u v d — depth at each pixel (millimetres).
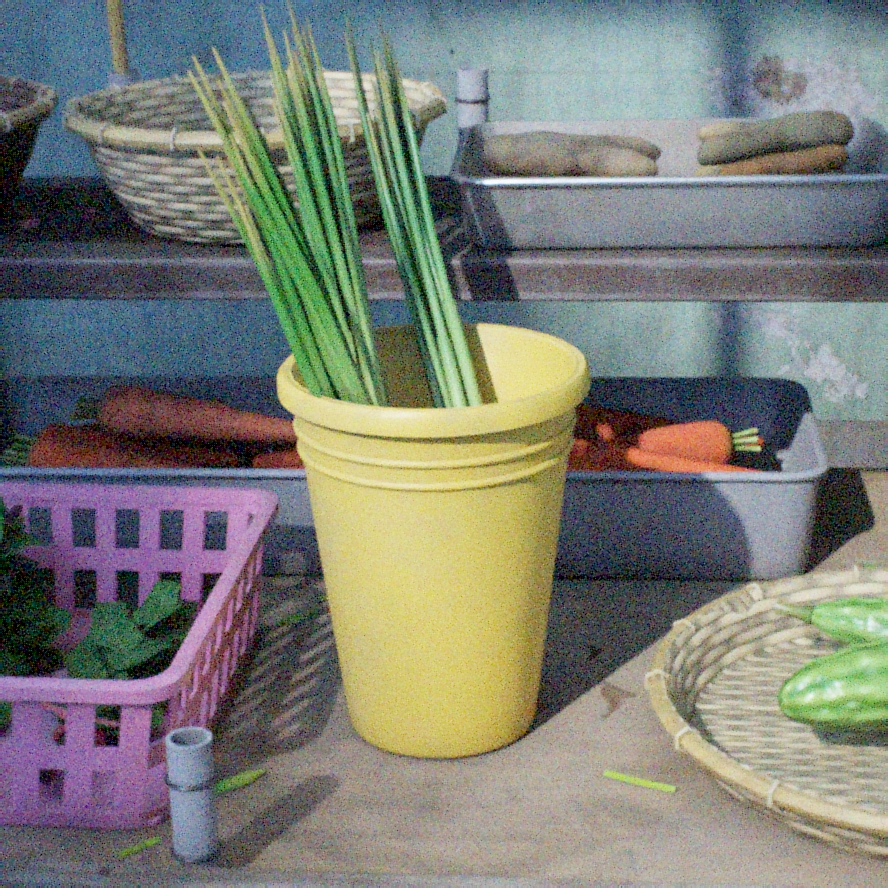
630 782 1015
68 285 1195
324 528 1018
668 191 1157
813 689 987
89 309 2293
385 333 1085
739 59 2126
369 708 1045
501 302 2240
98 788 1015
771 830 969
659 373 2249
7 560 1141
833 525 1339
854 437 2251
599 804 996
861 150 1309
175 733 918
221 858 956
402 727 1036
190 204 1183
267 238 943
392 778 1026
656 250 1173
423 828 978
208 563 1198
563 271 1161
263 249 946
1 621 1130
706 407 1407
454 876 903
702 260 1152
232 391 1434
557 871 938
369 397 979
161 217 1205
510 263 1163
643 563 1253
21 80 1346
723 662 1125
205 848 921
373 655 1025
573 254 1169
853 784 1001
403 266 1064
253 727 1083
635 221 1166
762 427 1407
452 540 984
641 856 949
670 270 1155
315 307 952
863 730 997
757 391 1401
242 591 1121
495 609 1009
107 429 1334
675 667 1078
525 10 2131
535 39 2140
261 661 1161
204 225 1194
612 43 2134
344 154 1173
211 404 1337
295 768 1039
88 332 2302
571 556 1255
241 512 1188
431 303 1062
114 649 1103
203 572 1201
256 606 1179
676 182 1149
